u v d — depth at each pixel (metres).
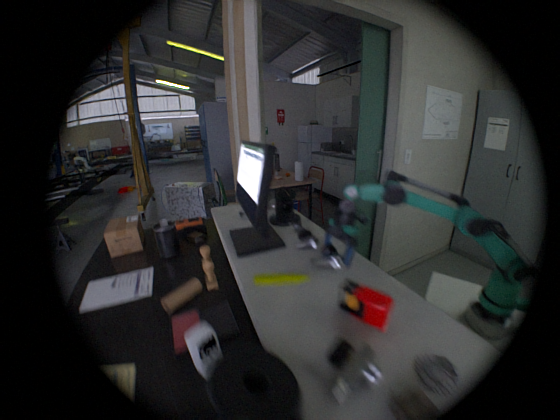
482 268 2.127
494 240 0.481
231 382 0.249
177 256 0.778
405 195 0.497
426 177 1.896
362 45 1.369
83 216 3.680
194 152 9.880
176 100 12.442
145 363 0.388
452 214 0.512
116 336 0.439
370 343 0.362
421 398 0.241
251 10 0.807
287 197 0.811
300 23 3.425
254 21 0.827
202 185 2.191
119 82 10.679
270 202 1.106
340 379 0.284
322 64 5.097
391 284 0.508
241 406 0.224
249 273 0.557
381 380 0.298
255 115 0.956
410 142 1.668
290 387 0.279
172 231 0.740
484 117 1.911
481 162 2.027
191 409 0.315
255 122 0.966
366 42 1.366
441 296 0.701
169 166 9.251
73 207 4.199
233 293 0.601
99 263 0.715
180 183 2.300
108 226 0.784
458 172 2.138
